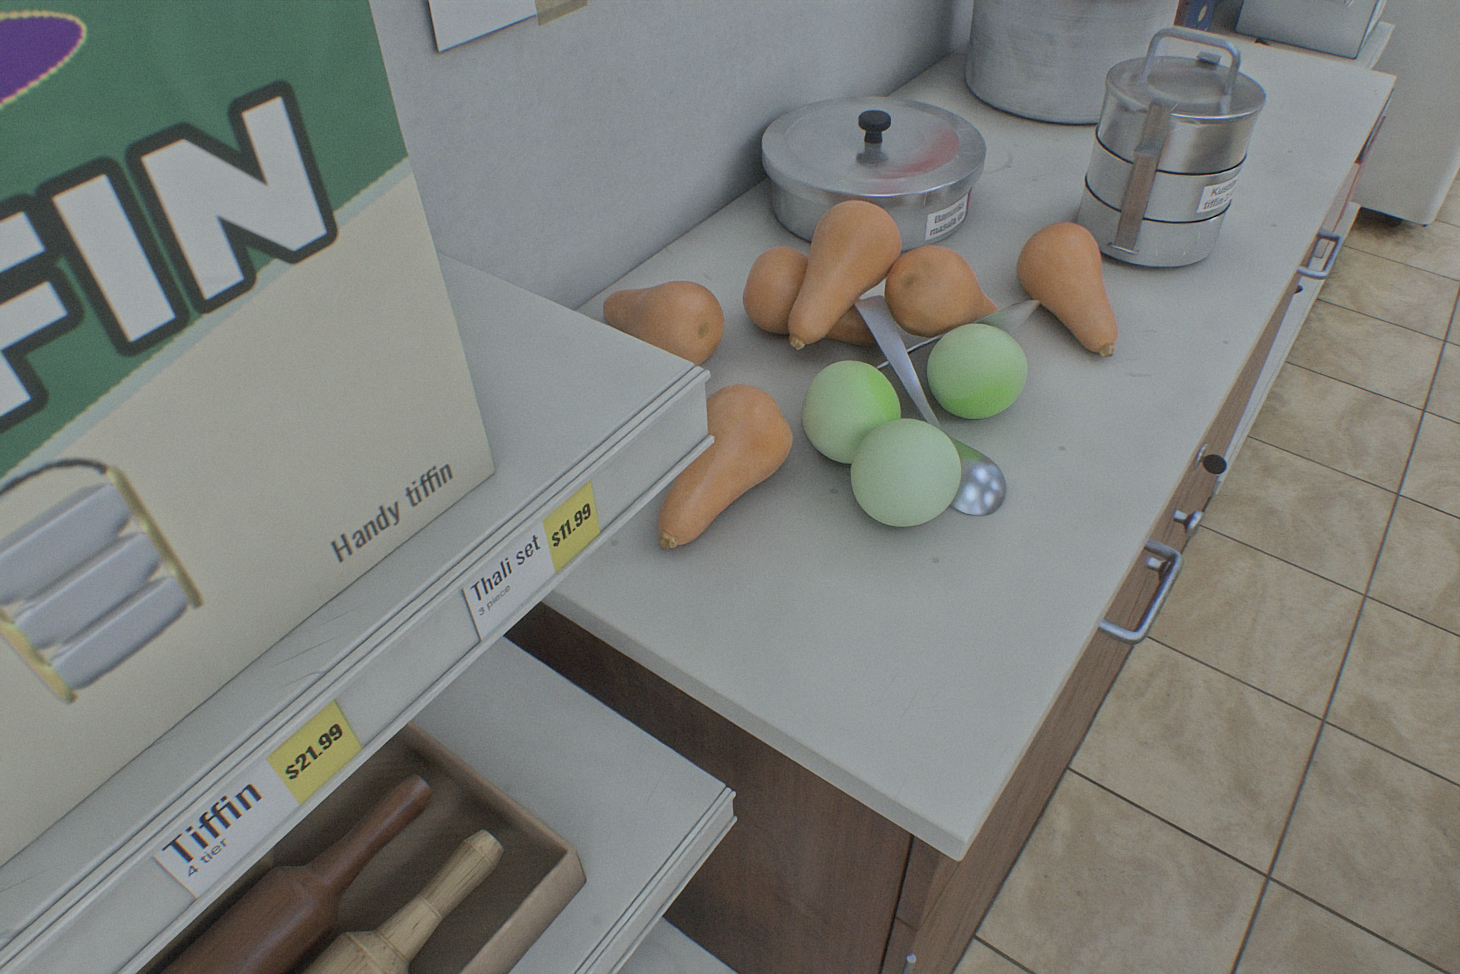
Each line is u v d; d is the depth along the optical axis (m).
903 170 0.842
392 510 0.271
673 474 0.344
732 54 0.857
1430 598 1.639
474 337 0.353
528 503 0.294
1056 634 0.568
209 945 0.443
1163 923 1.270
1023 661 0.555
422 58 0.603
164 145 0.180
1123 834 1.362
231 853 0.241
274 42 0.189
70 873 0.211
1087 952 1.248
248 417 0.220
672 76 0.804
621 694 0.679
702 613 0.587
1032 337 0.775
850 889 0.641
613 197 0.807
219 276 0.200
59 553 0.195
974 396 0.667
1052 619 0.576
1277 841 1.343
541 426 0.317
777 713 0.536
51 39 0.157
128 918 0.222
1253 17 2.008
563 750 0.568
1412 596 1.643
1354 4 1.880
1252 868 1.317
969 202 0.897
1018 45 1.015
